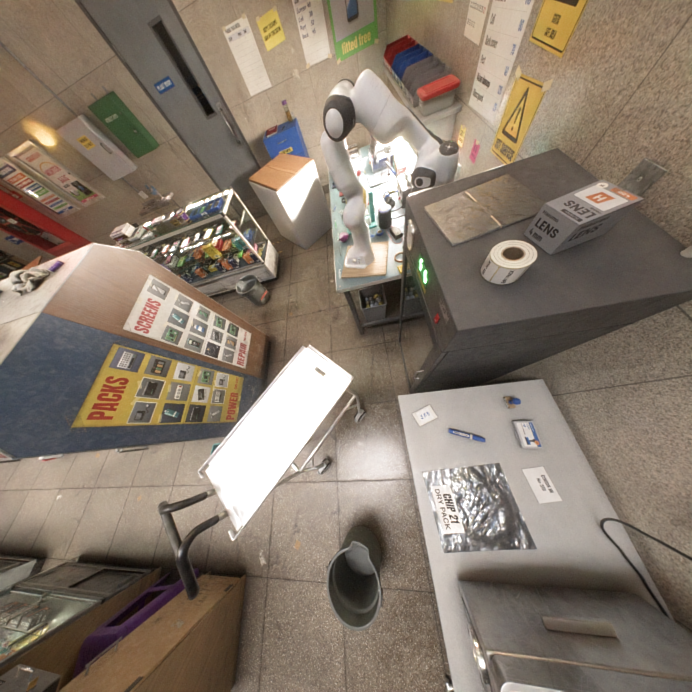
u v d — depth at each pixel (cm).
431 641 101.3
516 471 62.3
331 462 149.3
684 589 43.4
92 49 185.9
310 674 107.6
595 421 56.3
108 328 86.7
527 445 63.0
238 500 70.9
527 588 50.6
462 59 86.5
